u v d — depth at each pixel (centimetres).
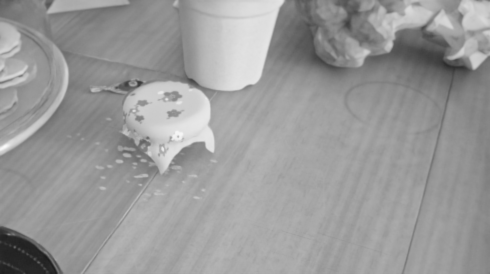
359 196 48.3
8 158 50.4
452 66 62.0
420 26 58.4
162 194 47.8
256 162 50.7
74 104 55.6
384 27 53.8
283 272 43.0
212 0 51.1
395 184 49.4
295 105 56.2
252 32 53.6
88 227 45.4
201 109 48.1
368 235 45.5
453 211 47.5
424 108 56.7
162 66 60.1
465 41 57.5
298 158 51.2
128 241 44.6
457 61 60.9
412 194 48.7
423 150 52.5
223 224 45.9
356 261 43.8
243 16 51.9
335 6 54.6
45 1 68.5
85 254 43.7
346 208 47.4
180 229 45.5
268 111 55.5
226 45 54.1
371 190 48.8
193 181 49.0
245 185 48.8
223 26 52.8
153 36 64.0
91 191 48.0
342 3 54.0
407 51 63.6
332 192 48.5
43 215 46.1
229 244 44.6
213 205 47.2
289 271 43.0
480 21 56.9
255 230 45.6
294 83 58.7
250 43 54.3
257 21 53.0
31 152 51.0
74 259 43.3
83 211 46.5
